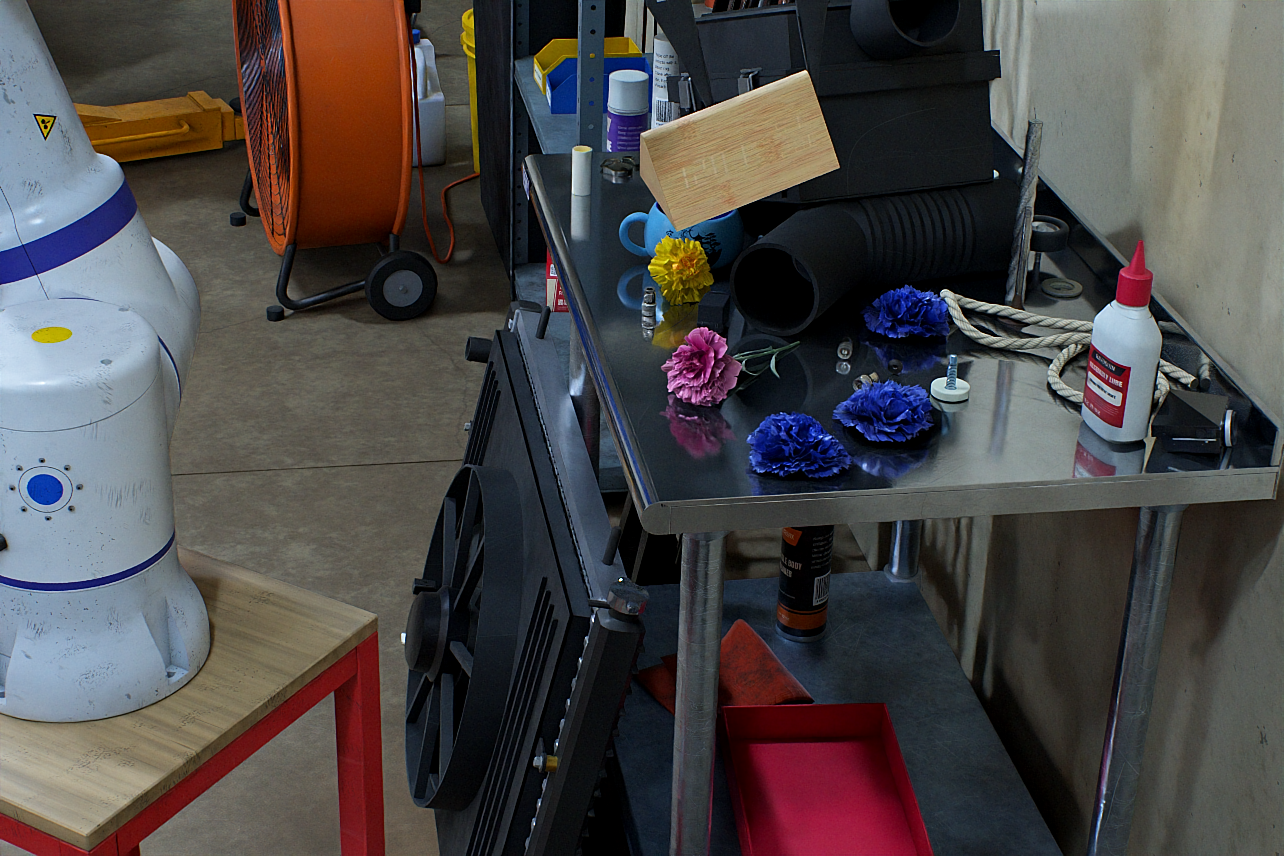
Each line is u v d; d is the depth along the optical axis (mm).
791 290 2259
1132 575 2074
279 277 4329
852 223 2222
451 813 2705
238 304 4414
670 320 2206
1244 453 1976
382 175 4189
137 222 1733
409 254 4304
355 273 4580
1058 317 2244
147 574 1640
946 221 2263
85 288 1686
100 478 1575
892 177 2264
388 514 3646
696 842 2108
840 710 2561
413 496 3705
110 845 1542
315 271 4583
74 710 1630
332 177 4158
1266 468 1953
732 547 3582
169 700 1667
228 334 4281
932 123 2272
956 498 1910
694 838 2105
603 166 2592
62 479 1562
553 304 4223
